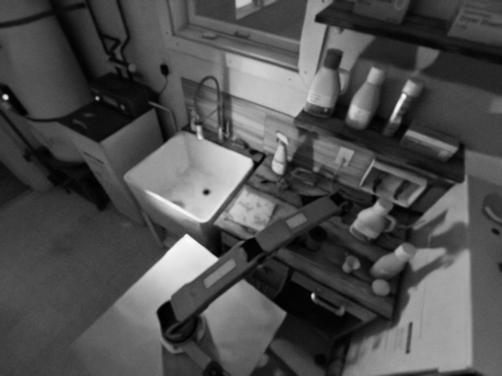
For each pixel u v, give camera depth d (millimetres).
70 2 1588
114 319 971
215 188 1821
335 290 1056
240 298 1046
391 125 964
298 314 1697
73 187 2342
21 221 2172
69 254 2002
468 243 793
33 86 1530
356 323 1260
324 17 751
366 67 993
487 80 838
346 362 1342
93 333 938
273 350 1651
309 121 1042
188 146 1794
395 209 1263
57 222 2183
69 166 1980
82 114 1578
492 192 942
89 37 1723
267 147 1556
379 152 955
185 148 1809
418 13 814
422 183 1126
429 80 918
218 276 748
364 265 1125
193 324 860
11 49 1367
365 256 1154
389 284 1074
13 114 1928
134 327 957
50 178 2363
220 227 1219
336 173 1292
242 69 1262
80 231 2139
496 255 769
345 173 1386
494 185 967
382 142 977
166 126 1975
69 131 1551
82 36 1754
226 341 943
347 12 789
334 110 1108
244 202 1310
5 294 1788
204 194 1776
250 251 734
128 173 1435
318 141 1334
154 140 1834
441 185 1163
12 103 1566
